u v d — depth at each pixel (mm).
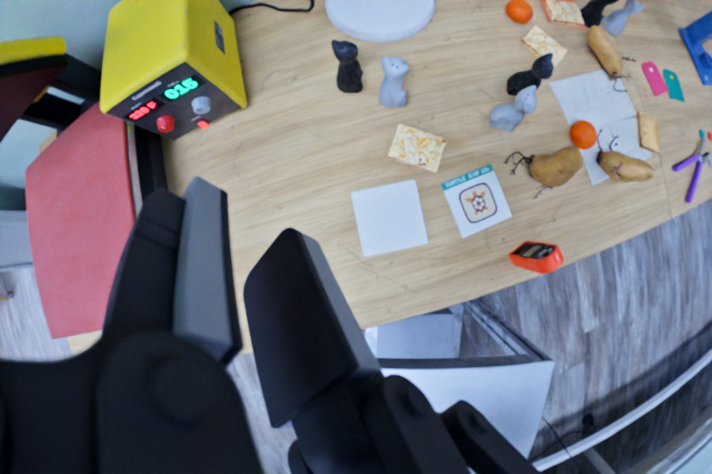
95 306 355
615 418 1256
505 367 476
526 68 433
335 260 464
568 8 403
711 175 401
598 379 1262
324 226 463
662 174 417
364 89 453
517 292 1285
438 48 443
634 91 416
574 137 410
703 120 397
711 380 1174
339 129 457
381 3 419
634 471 914
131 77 272
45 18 226
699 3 365
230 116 468
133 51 271
